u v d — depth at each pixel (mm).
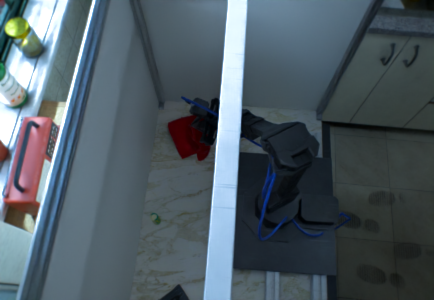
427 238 1993
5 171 988
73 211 668
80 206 699
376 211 2045
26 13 1186
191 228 1226
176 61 1171
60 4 1201
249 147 1336
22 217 1024
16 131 1032
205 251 1199
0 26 1113
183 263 1185
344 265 1938
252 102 1370
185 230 1224
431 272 1928
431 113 1948
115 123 878
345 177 2117
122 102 923
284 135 815
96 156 766
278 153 794
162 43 1094
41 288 526
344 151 2177
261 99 1346
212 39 1062
